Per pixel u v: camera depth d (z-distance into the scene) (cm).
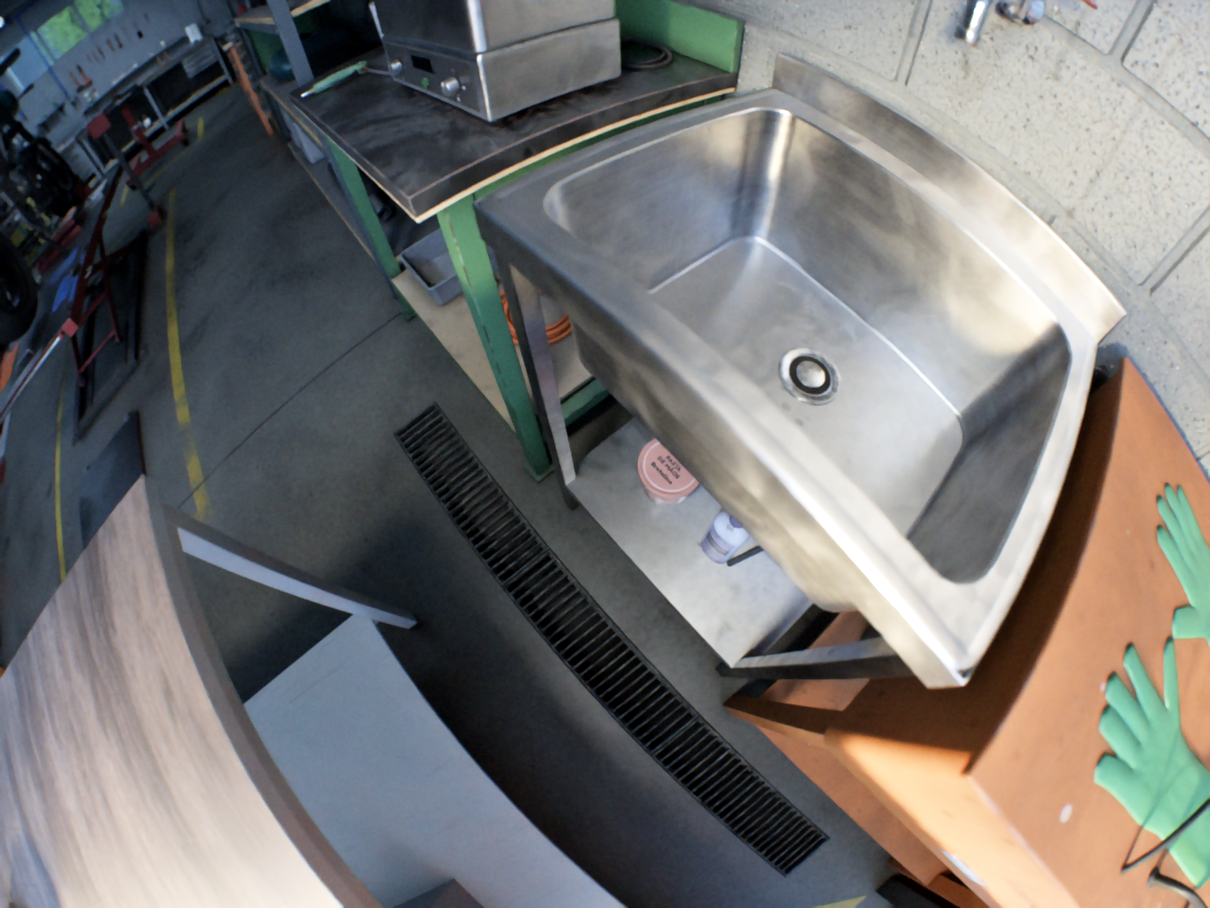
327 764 75.5
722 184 60.5
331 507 124.0
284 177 204.5
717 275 69.6
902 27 33.5
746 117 52.2
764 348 64.0
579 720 101.6
